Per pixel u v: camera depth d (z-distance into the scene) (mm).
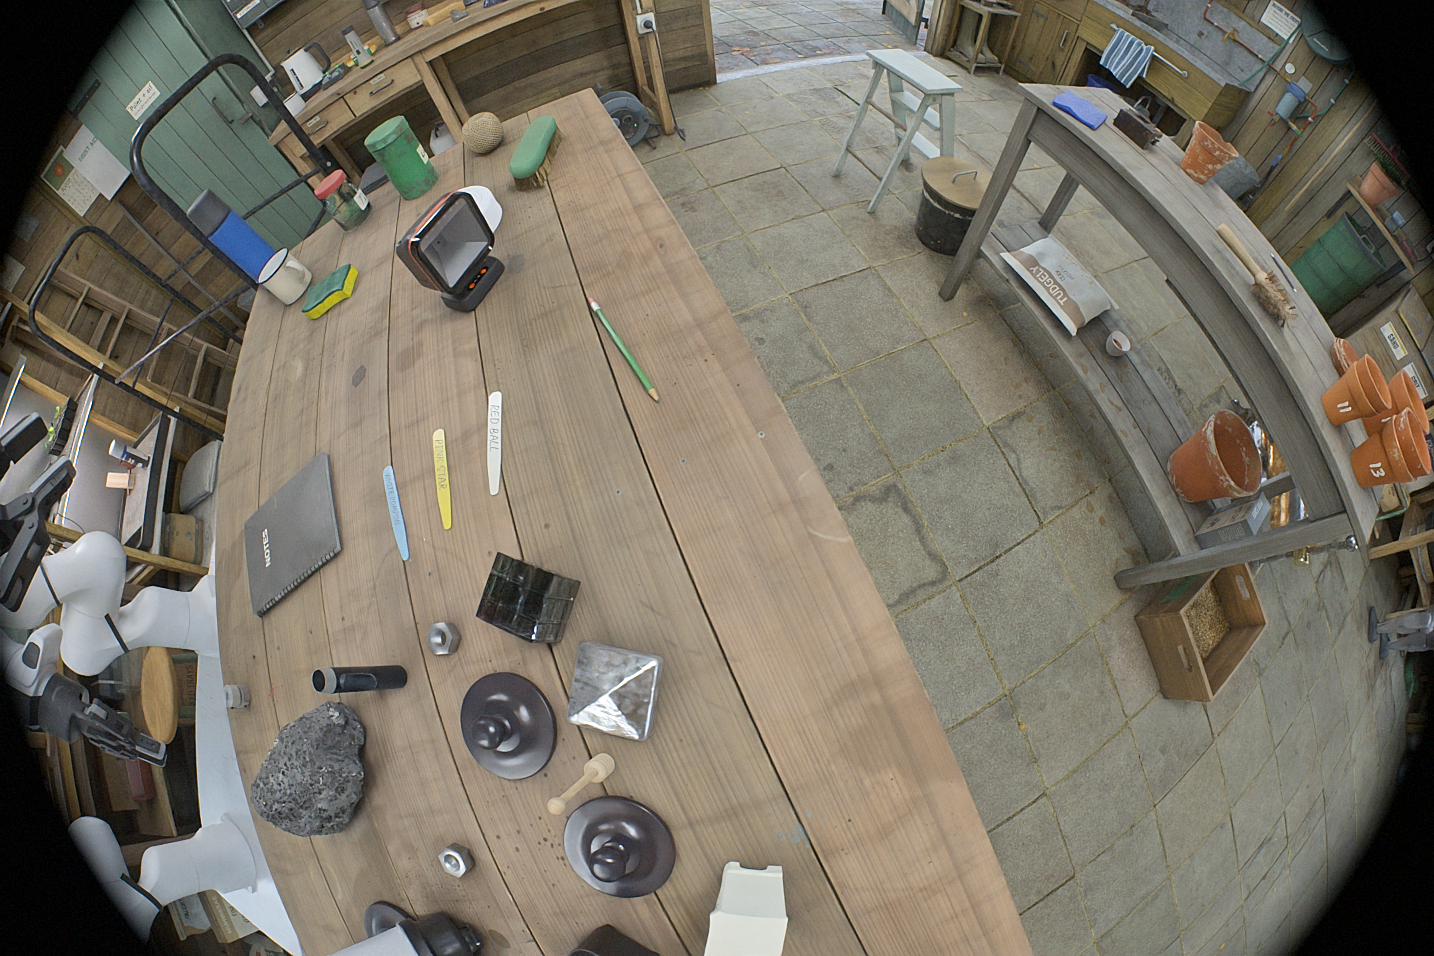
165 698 561
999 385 1307
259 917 345
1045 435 1237
